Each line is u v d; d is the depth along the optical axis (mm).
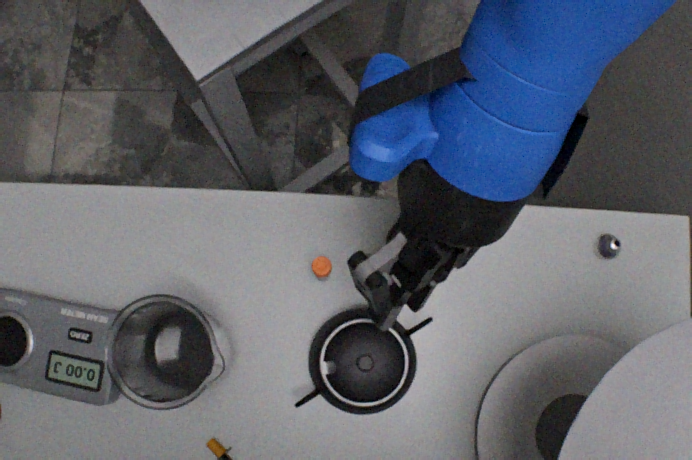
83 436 624
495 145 332
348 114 1612
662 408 327
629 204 950
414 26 945
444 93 344
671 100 815
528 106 311
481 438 617
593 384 627
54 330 603
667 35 822
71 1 1643
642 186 906
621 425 339
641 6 256
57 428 624
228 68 698
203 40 681
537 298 655
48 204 656
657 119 858
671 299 658
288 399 635
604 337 651
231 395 634
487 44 305
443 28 1652
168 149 1590
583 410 362
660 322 654
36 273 646
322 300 649
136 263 650
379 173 342
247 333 643
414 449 631
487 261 659
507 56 299
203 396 633
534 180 356
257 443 628
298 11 688
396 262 451
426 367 643
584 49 282
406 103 362
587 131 1139
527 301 654
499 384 625
